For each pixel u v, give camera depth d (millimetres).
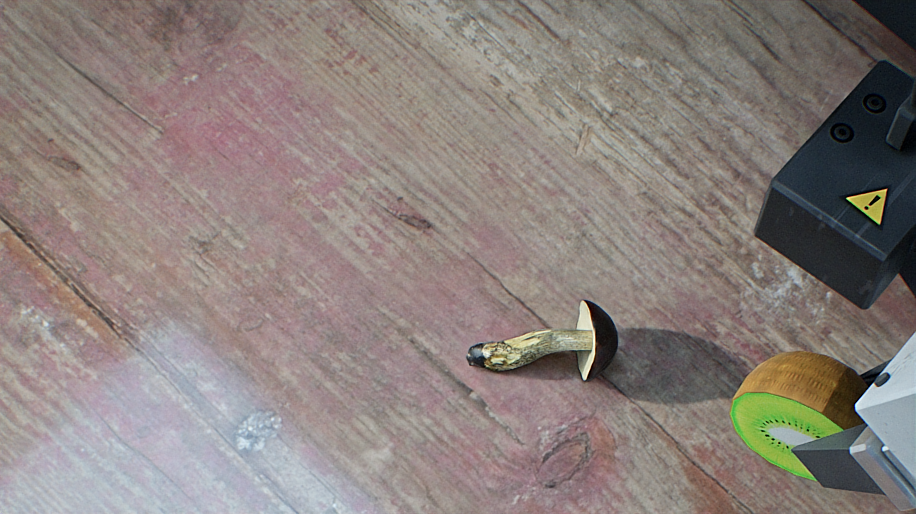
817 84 1043
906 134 689
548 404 983
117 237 1003
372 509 963
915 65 1048
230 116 1026
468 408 981
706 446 979
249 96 1029
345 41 1041
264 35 1041
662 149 1028
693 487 973
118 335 987
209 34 1040
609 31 1048
